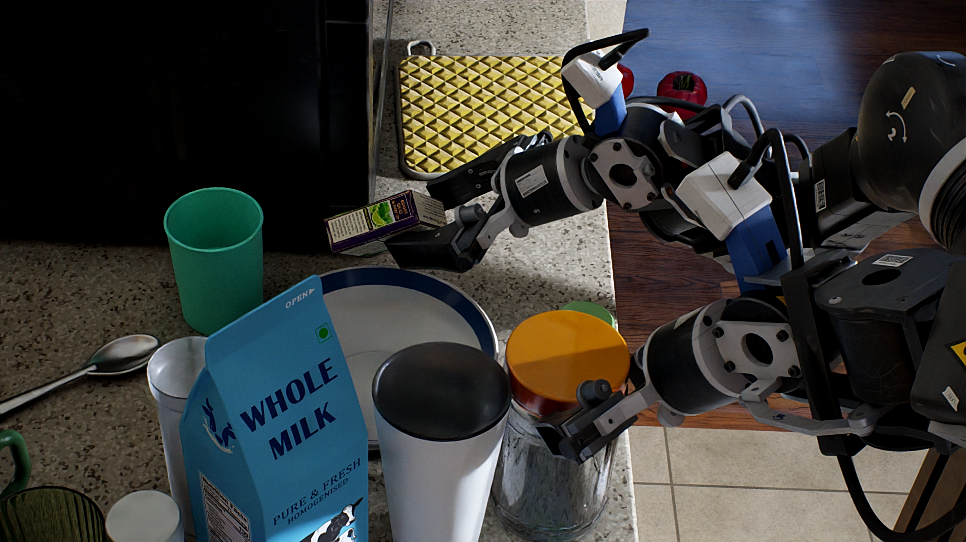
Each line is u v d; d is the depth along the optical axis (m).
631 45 0.891
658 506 2.105
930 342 0.578
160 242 1.145
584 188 0.954
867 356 0.614
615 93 0.912
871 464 2.193
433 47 1.373
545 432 0.843
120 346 1.046
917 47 3.123
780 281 0.665
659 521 2.084
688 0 3.218
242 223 1.067
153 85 1.017
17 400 0.997
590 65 0.898
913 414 0.646
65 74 1.011
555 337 0.873
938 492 0.915
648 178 0.899
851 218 0.982
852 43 3.120
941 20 3.217
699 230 1.023
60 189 1.088
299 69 1.007
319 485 0.785
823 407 0.647
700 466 2.169
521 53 1.386
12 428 0.988
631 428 2.220
